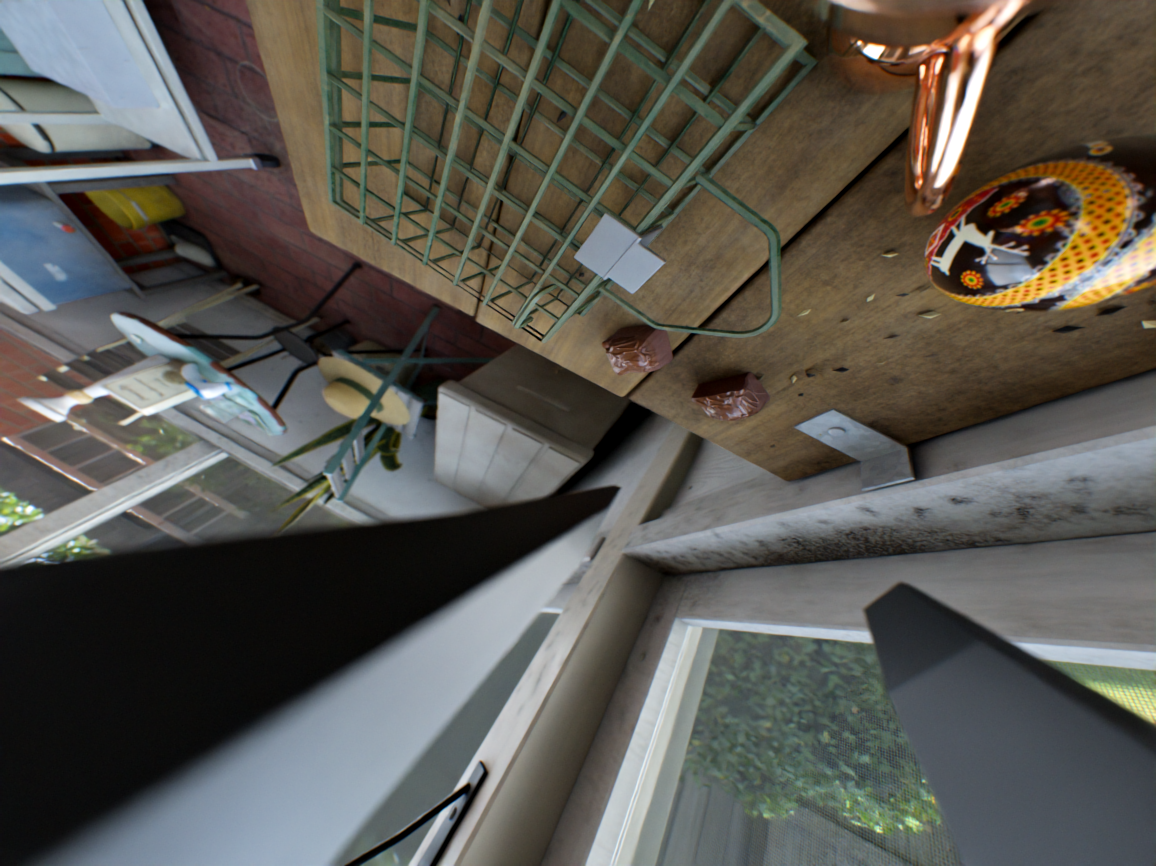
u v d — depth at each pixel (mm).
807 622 222
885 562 211
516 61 134
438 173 181
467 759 536
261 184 1296
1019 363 139
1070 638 134
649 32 114
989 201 83
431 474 1681
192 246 1803
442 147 168
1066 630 136
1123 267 69
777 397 196
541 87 103
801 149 120
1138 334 119
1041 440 139
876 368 163
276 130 1090
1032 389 143
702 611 307
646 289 181
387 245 235
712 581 326
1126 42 84
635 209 155
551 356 249
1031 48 89
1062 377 136
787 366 180
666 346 197
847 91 106
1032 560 159
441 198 143
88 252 1444
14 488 1241
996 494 155
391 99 164
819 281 146
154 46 835
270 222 1440
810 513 216
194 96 1124
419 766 670
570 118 140
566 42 124
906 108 104
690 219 149
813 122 114
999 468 146
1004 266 79
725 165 131
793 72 108
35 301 1425
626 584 386
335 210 231
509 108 146
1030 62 90
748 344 180
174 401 1071
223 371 992
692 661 358
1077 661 138
